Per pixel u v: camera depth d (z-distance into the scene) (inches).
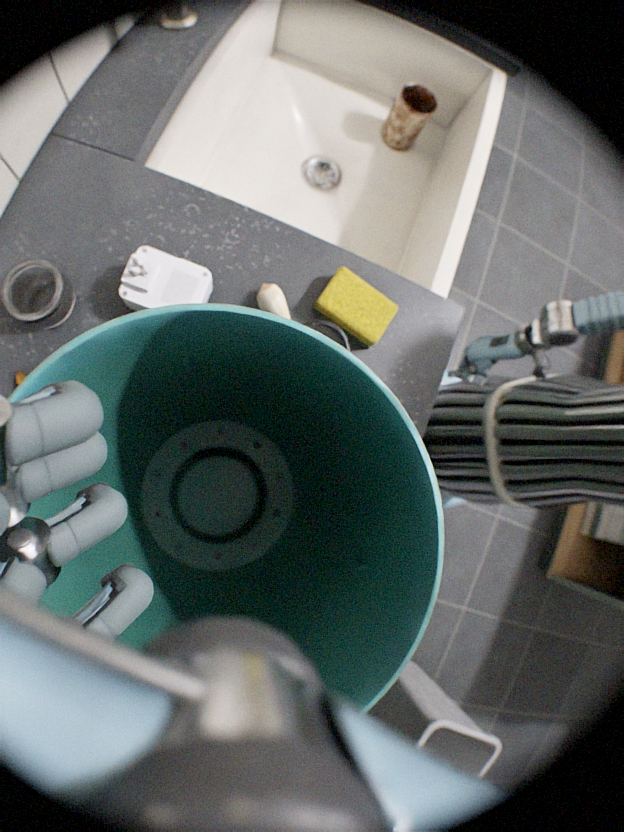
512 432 28.94
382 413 10.29
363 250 28.79
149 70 18.10
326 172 29.47
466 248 59.72
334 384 11.32
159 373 13.06
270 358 11.96
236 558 17.84
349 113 29.03
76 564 12.78
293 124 28.34
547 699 60.15
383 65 26.59
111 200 17.72
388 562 11.78
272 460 18.26
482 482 33.84
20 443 2.90
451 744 43.04
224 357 12.66
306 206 28.27
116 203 17.75
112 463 15.41
